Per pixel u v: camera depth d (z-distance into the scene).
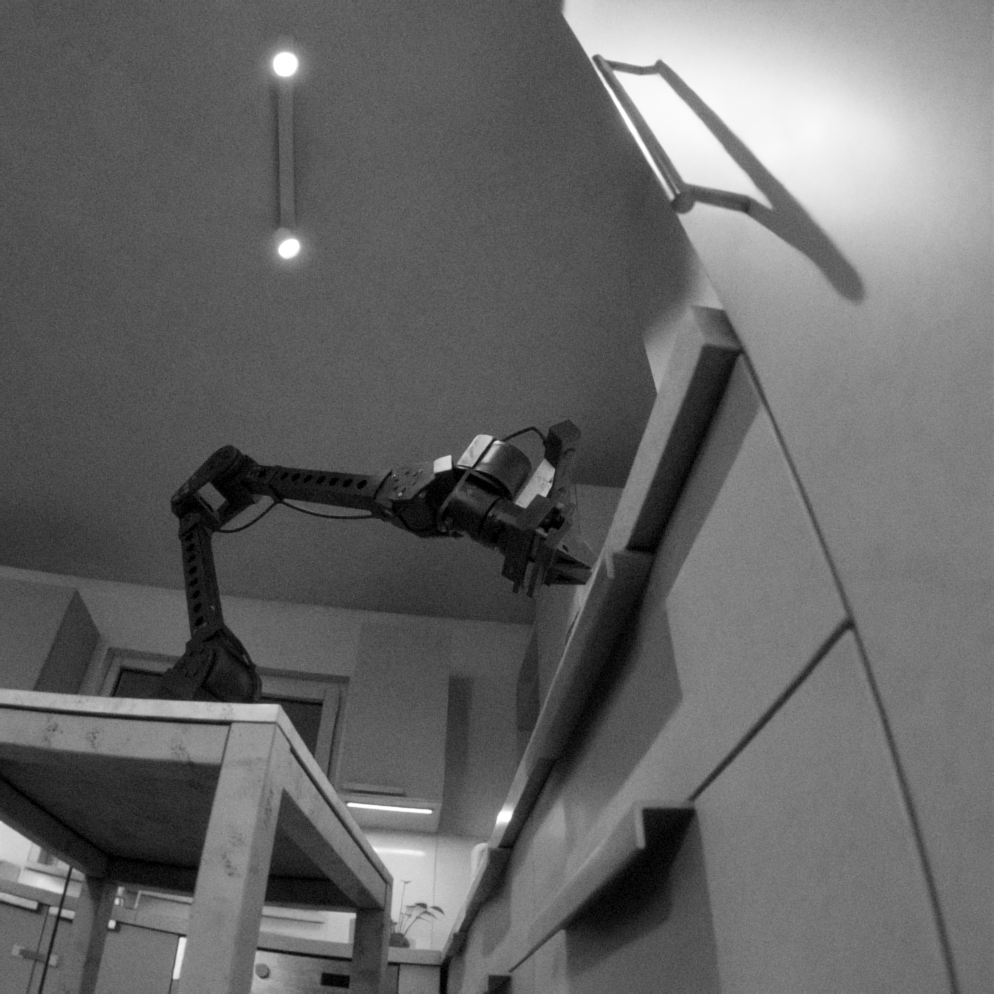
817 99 0.249
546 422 2.382
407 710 2.482
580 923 0.490
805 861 0.217
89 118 1.611
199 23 1.457
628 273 1.633
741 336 0.325
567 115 1.651
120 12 1.412
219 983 0.360
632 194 1.801
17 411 2.356
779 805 0.242
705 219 0.382
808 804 0.222
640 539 0.429
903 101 0.190
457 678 2.995
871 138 0.211
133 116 1.621
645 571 0.440
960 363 0.169
